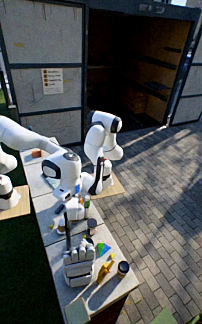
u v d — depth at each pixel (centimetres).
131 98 493.1
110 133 121.8
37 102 277.1
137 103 485.3
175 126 464.4
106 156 136.2
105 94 605.4
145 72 479.0
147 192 270.8
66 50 255.1
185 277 180.7
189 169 323.8
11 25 214.0
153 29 424.8
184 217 239.3
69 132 333.6
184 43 364.7
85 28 249.4
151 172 308.9
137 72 506.4
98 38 547.3
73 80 283.5
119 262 98.7
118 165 317.3
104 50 575.5
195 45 352.6
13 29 216.7
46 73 259.6
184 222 232.9
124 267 96.8
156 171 312.1
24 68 244.0
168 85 422.6
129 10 273.2
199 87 427.3
